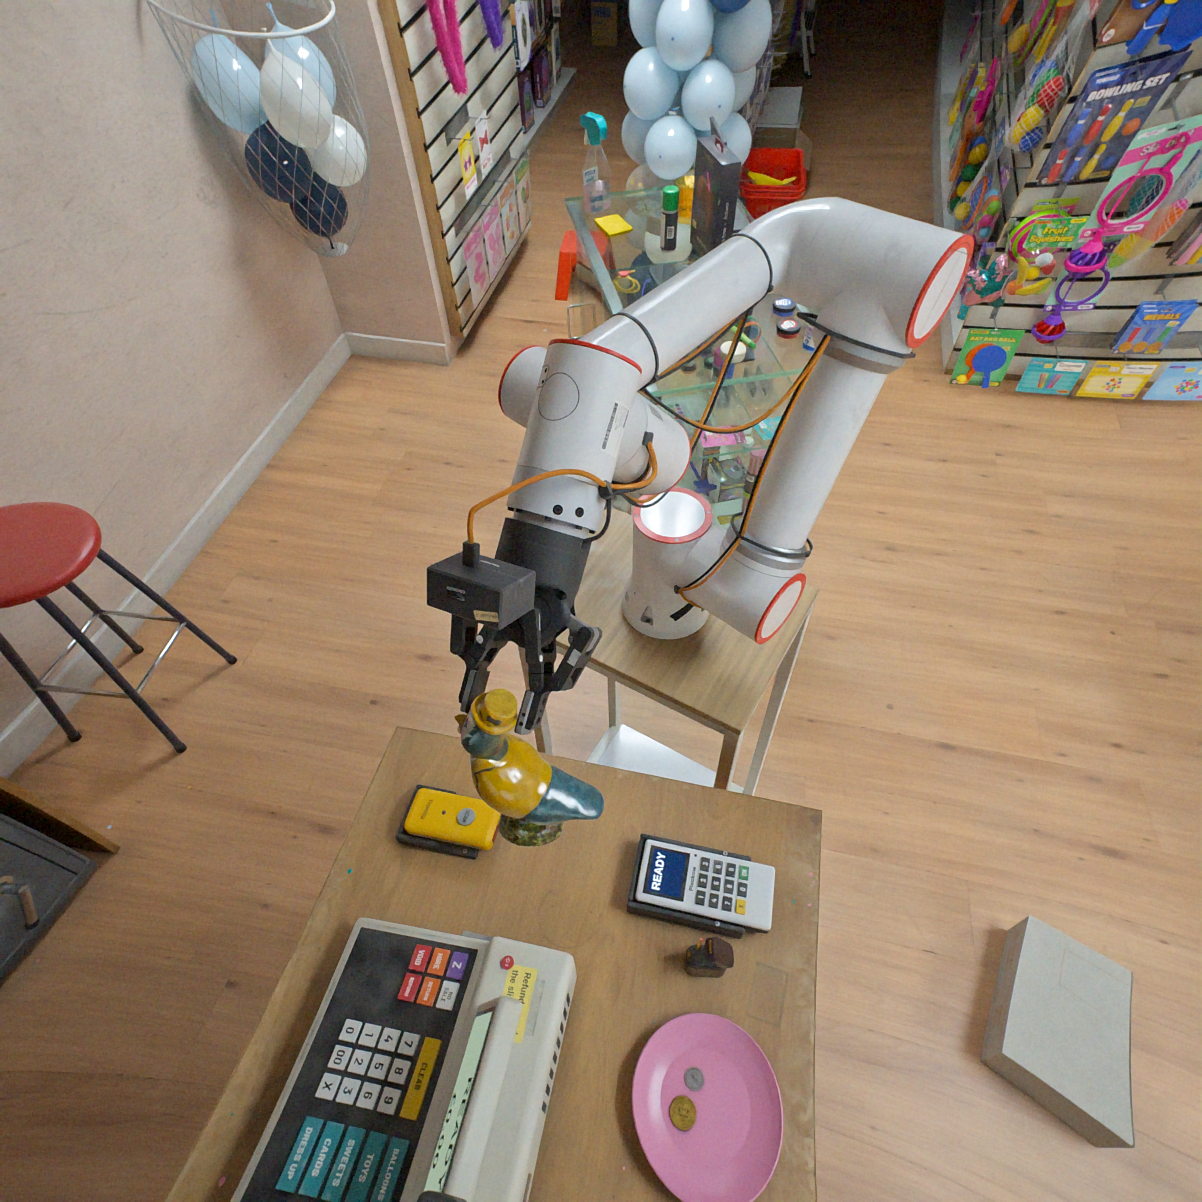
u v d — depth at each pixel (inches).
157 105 91.00
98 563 89.34
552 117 199.61
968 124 147.69
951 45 201.41
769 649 46.53
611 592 49.72
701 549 41.06
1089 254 101.86
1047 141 100.64
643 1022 34.79
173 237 93.42
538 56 187.28
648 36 107.51
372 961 34.94
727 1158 31.73
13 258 77.50
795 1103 32.91
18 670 76.88
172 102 92.78
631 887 37.40
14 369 77.93
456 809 39.73
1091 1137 62.24
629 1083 33.38
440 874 39.19
